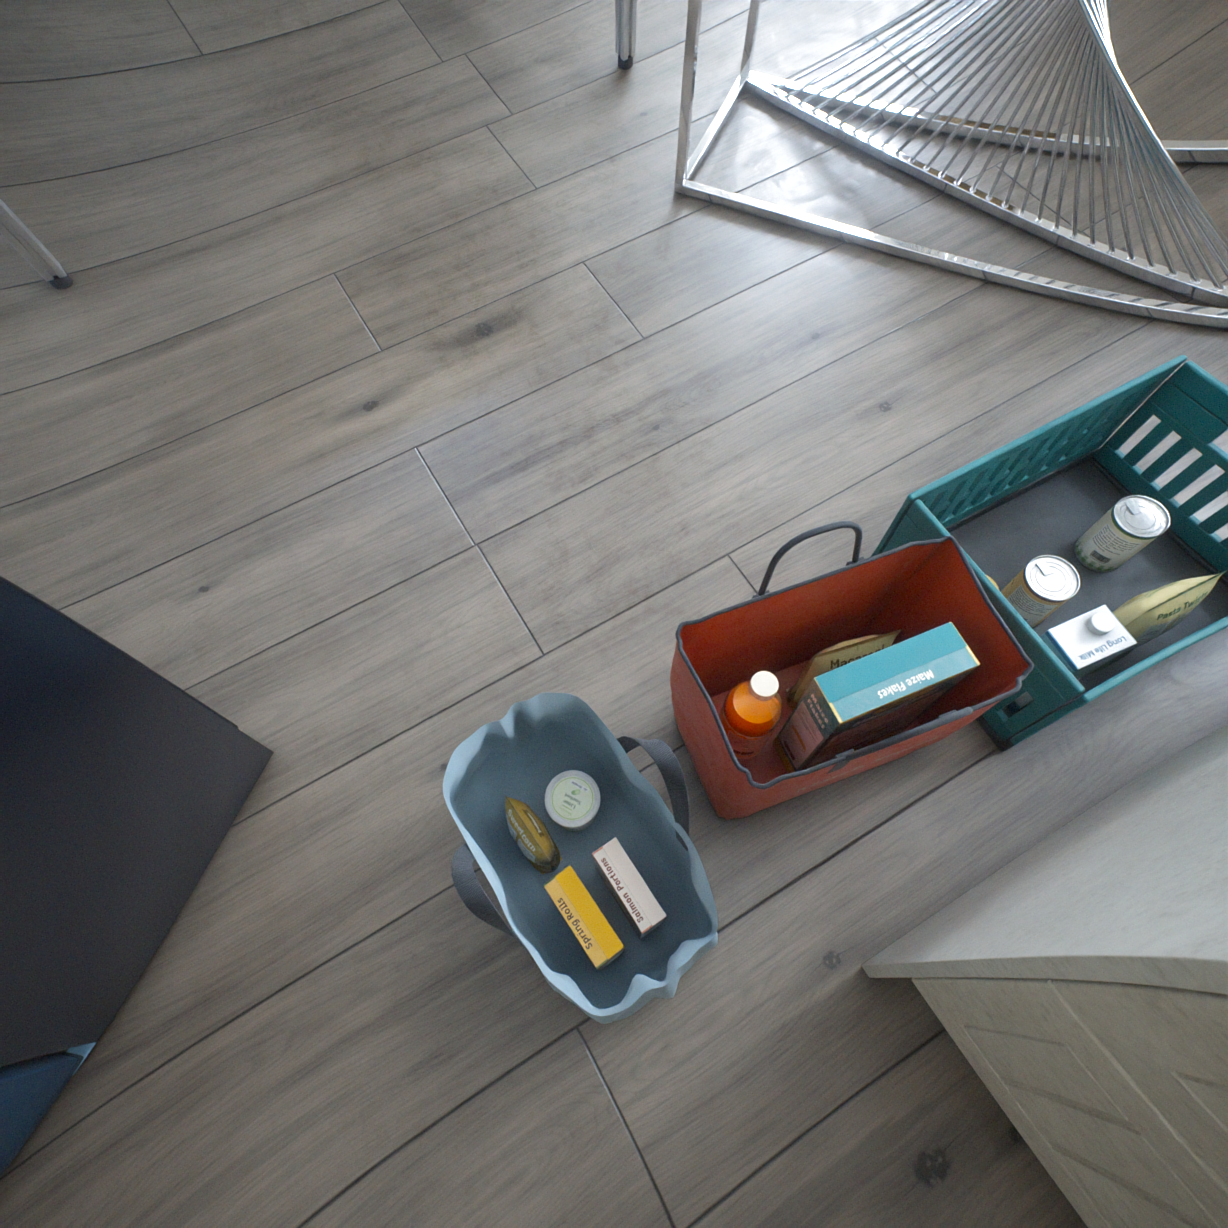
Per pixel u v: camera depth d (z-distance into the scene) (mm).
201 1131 996
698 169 1725
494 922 779
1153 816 848
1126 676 969
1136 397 1212
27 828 793
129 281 1610
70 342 1543
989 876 1095
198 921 1094
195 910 1100
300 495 1389
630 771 935
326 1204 961
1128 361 1472
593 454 1414
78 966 938
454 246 1642
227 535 1356
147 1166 987
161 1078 1020
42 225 1666
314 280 1608
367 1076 1011
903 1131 977
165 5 1938
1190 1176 604
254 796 1165
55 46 1865
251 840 1138
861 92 1679
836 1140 974
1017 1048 735
